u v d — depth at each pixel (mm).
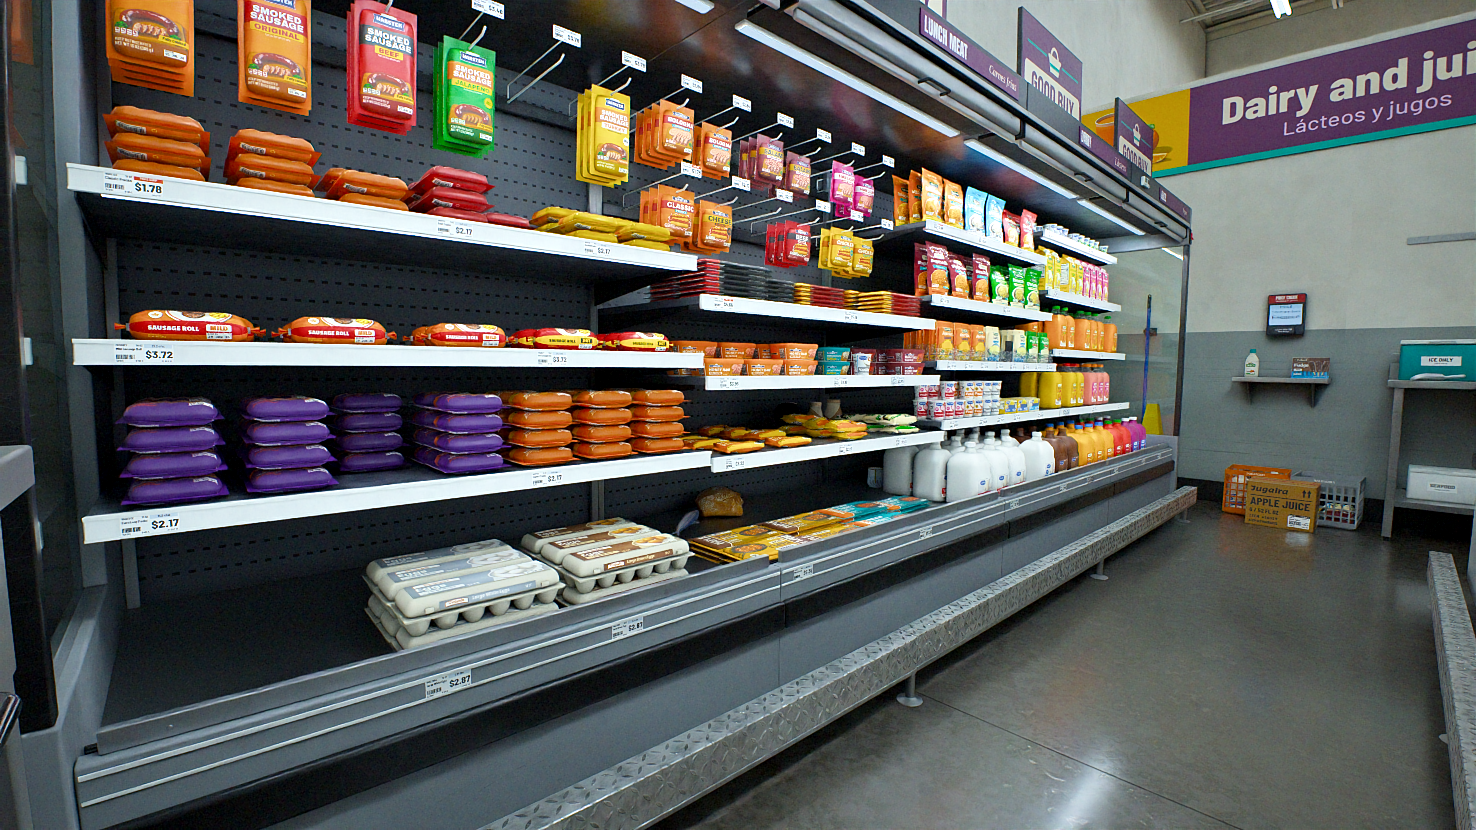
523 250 1458
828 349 2254
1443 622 1722
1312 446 3992
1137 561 3011
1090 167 2639
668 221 1862
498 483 1285
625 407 1713
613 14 1558
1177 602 2470
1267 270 4123
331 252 1480
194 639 1203
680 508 2403
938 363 2484
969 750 1504
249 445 1159
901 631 1704
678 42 1699
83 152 1073
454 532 1837
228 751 796
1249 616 2319
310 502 1062
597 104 1736
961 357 2625
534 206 1939
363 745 896
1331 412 3913
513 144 1881
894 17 1620
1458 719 1230
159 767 748
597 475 1440
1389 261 3673
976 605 1893
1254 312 4189
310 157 1131
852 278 3024
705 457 1655
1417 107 3528
